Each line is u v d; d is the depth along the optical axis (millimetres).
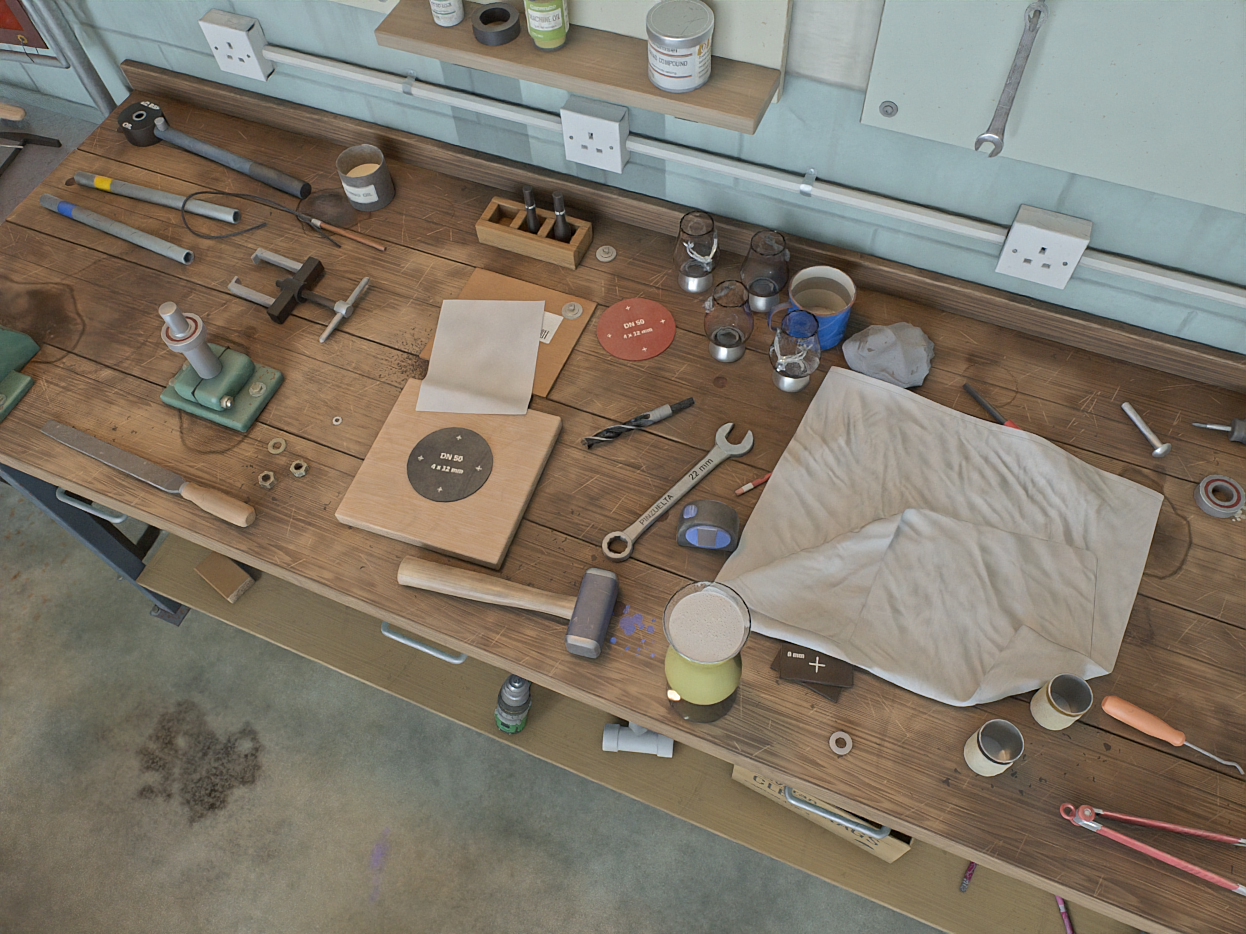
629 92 1099
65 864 1869
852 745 1025
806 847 1636
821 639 1063
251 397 1280
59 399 1318
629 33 1147
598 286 1371
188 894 1830
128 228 1451
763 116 1093
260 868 1847
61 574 2196
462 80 1350
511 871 1821
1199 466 1173
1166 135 983
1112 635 1067
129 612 2138
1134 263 1135
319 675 2040
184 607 2131
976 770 998
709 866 1808
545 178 1419
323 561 1170
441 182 1496
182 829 1892
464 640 1108
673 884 1795
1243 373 1195
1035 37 913
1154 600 1090
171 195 1483
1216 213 1054
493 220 1416
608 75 1113
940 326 1303
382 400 1288
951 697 1031
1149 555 1117
